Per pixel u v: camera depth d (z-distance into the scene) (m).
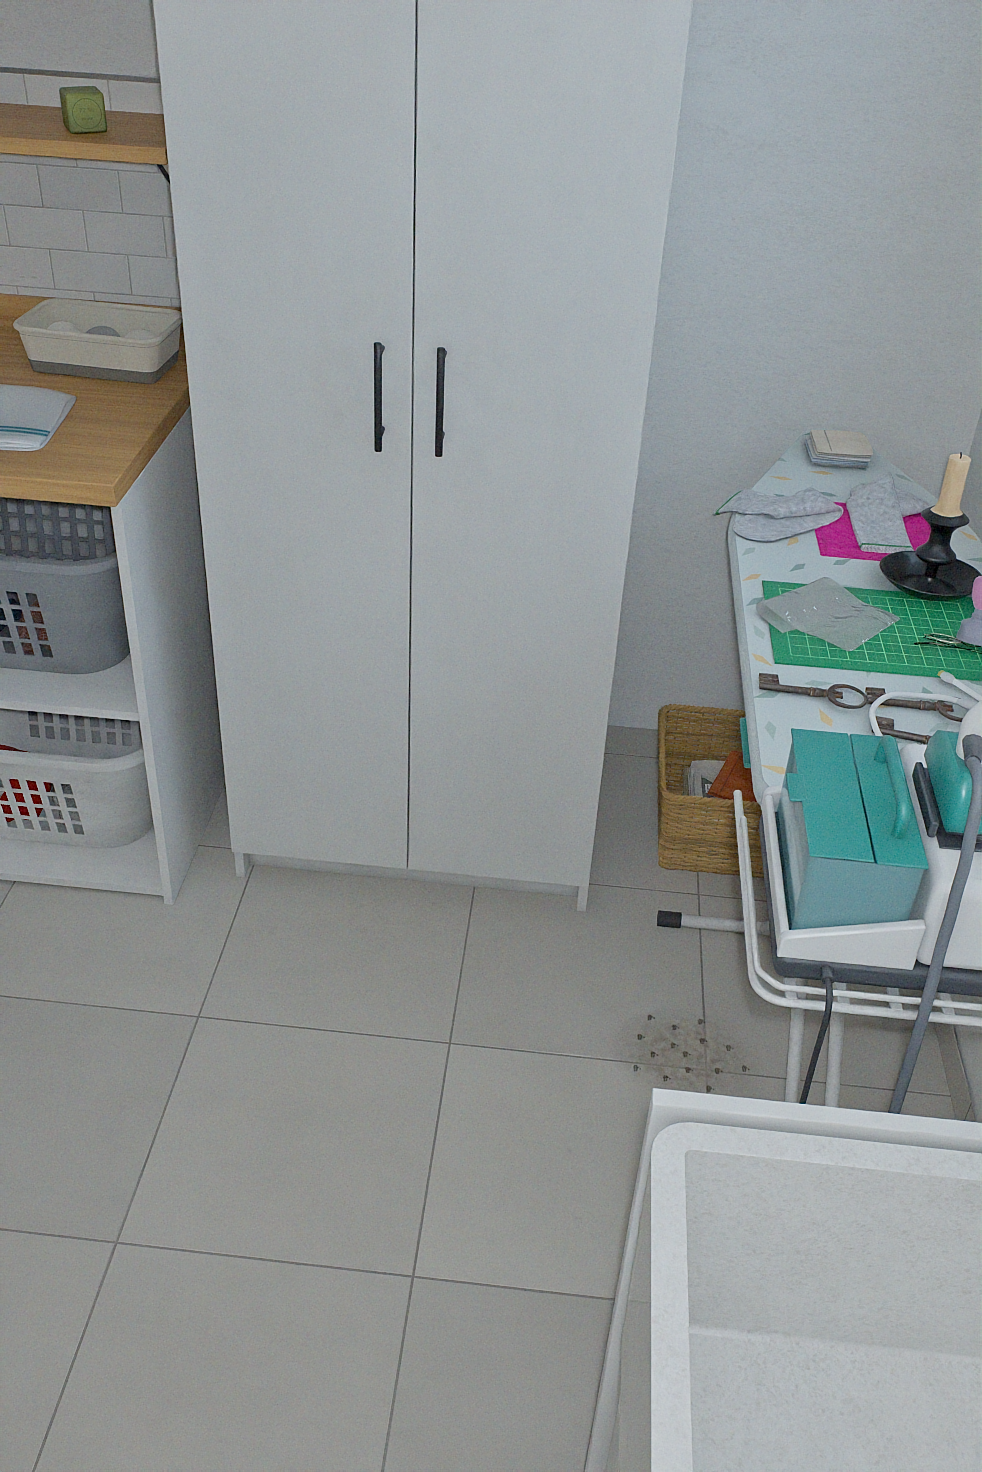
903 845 1.266
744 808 2.600
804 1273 1.200
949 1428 1.197
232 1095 2.230
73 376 2.390
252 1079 2.259
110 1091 2.225
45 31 2.282
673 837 2.677
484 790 2.449
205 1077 2.258
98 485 2.049
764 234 2.362
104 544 2.823
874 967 1.305
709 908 2.650
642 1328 1.060
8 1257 1.974
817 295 2.415
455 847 2.536
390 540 2.165
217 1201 2.066
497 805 2.466
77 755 2.902
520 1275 1.987
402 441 2.063
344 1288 1.958
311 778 2.472
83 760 2.476
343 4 1.718
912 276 2.380
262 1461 1.754
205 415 2.069
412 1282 1.971
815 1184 1.128
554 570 2.168
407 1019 2.382
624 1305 1.321
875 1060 2.353
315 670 2.329
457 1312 1.935
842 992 1.303
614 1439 1.430
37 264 2.516
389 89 1.771
